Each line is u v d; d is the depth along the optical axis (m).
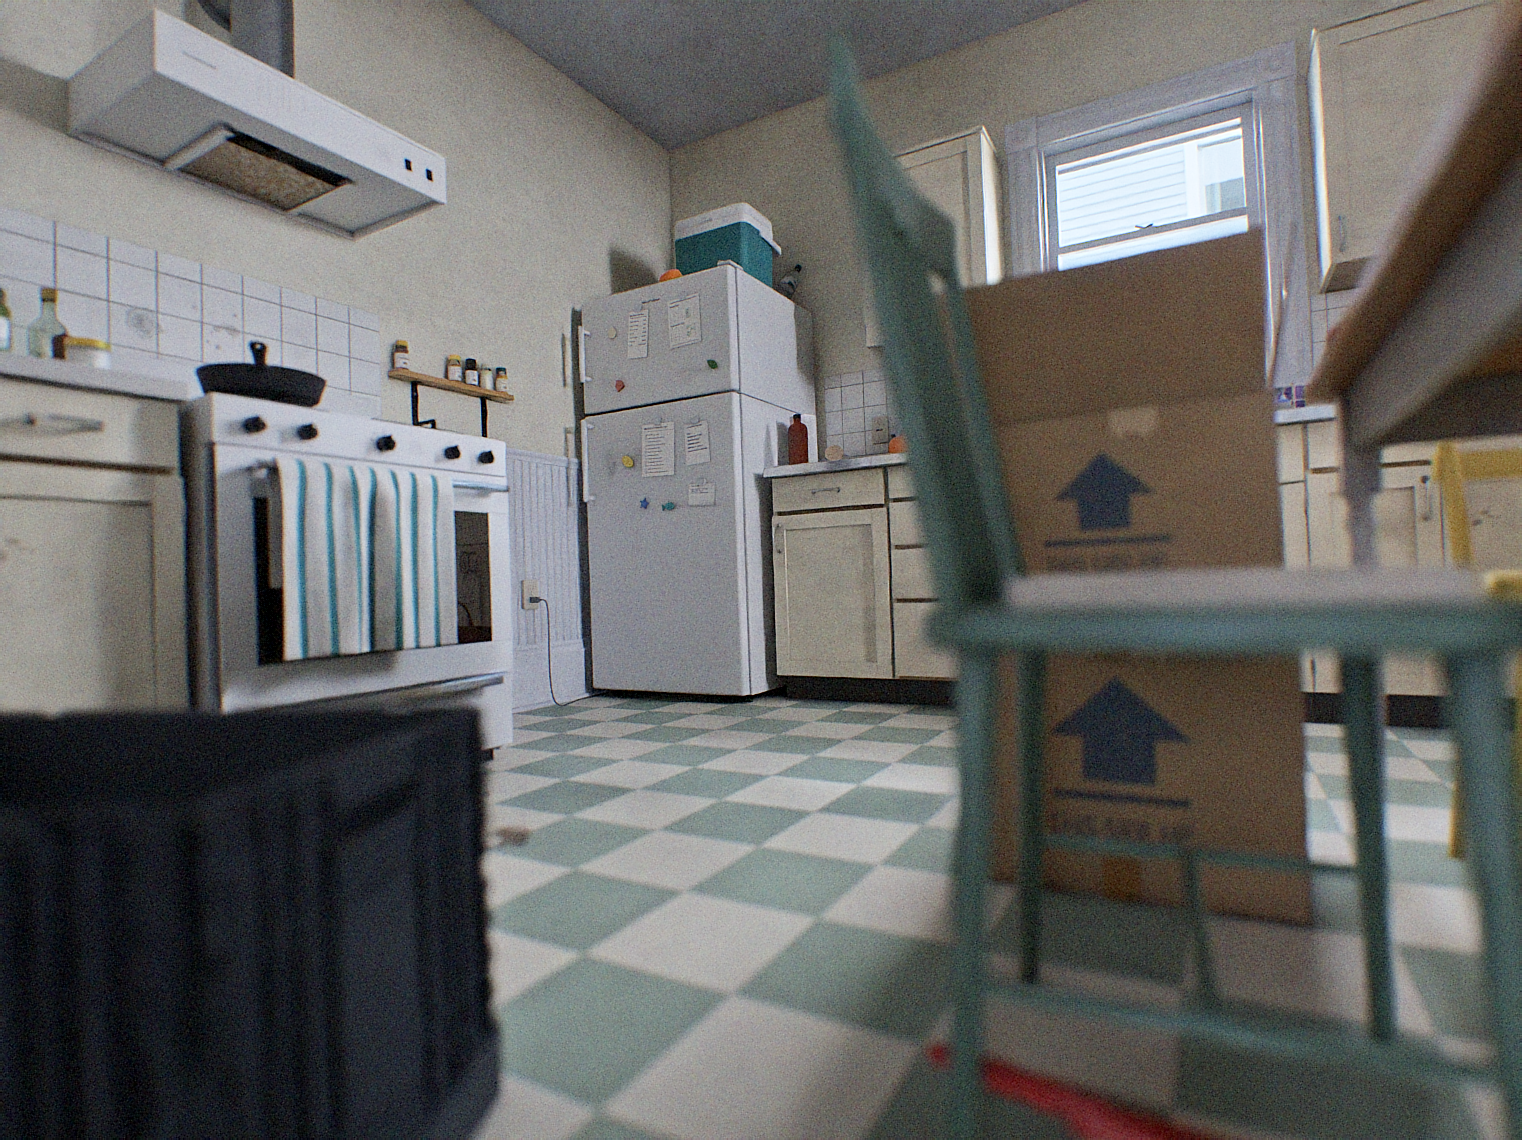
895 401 0.611
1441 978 0.884
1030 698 0.885
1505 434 1.083
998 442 1.227
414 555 1.868
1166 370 1.085
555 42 3.236
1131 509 1.133
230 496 1.579
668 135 3.954
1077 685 1.161
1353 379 1.084
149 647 1.514
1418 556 2.127
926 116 3.426
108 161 1.978
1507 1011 0.452
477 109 3.021
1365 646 0.474
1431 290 0.700
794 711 2.856
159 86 1.766
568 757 2.219
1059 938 1.026
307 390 1.785
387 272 2.663
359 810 0.747
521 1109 0.724
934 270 0.933
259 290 2.290
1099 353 1.108
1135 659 1.123
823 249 3.672
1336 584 0.530
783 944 1.039
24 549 1.355
